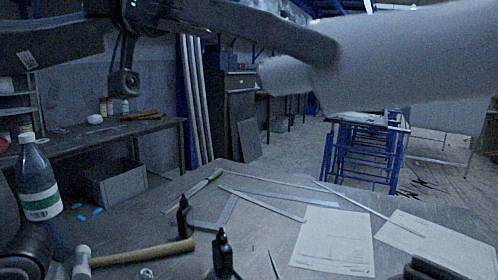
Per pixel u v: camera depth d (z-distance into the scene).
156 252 0.524
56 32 0.197
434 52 0.102
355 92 0.128
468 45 0.094
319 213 0.747
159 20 0.146
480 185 2.650
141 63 2.636
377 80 0.120
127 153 2.663
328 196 0.854
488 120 3.709
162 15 0.137
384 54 0.113
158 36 0.200
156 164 3.073
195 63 2.328
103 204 1.801
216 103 3.290
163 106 3.040
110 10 0.172
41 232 0.259
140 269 0.490
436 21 0.101
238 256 0.564
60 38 0.203
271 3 3.826
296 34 0.117
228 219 0.710
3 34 0.175
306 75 0.148
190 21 0.133
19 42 0.184
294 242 0.615
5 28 0.178
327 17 7.471
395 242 0.568
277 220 0.717
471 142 4.257
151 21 0.149
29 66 0.201
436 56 0.102
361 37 0.118
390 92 0.122
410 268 0.222
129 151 2.684
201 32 0.194
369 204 0.784
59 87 1.851
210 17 0.128
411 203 0.760
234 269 0.509
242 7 0.120
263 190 0.904
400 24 0.110
